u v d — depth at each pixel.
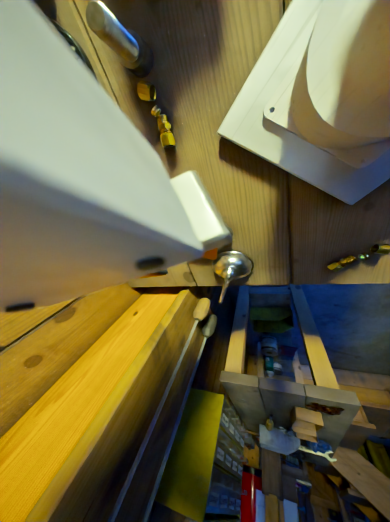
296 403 0.576
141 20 0.175
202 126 0.215
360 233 0.246
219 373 1.086
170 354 0.326
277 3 0.150
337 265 0.270
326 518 2.958
